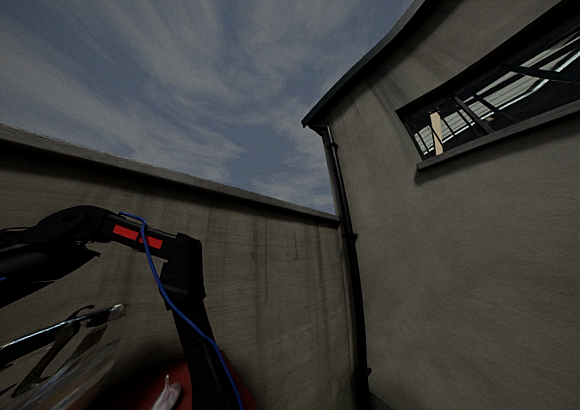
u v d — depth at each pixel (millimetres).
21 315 268
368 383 783
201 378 164
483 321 513
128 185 442
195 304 210
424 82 885
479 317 522
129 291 357
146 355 332
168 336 386
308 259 984
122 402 280
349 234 1151
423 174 873
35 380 219
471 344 524
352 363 919
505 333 481
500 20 673
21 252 164
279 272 804
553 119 486
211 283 565
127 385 305
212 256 604
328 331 898
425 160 835
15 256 161
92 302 302
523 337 464
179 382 299
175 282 198
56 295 283
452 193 719
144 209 471
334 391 743
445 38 813
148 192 495
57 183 322
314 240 1084
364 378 761
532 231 477
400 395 653
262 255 769
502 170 548
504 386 480
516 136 539
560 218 456
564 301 437
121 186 421
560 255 447
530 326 459
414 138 994
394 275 902
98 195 362
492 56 675
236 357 508
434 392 575
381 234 1035
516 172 522
